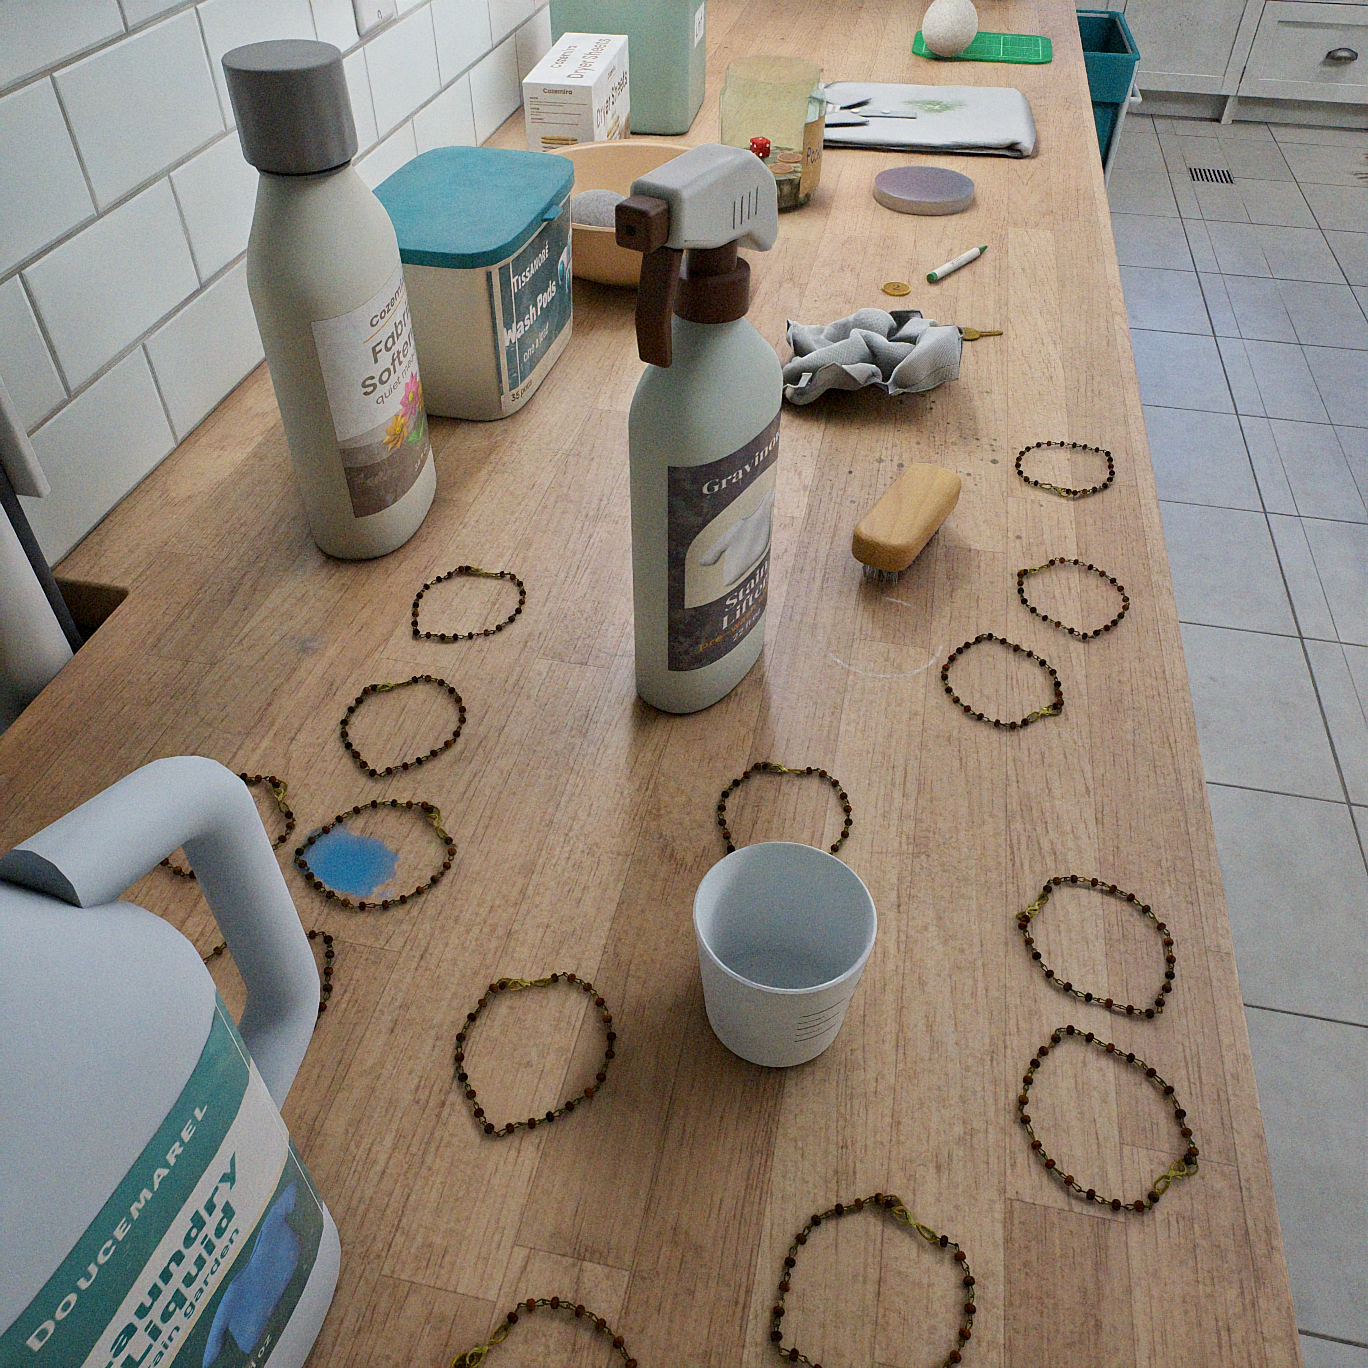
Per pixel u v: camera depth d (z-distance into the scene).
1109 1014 0.464
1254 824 1.730
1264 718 1.898
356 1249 0.396
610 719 0.587
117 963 0.252
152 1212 0.264
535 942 0.488
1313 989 1.522
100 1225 0.247
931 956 0.483
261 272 0.569
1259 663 1.999
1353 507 2.352
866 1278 0.389
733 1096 0.437
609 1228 0.401
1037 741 0.576
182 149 0.735
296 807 0.542
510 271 0.741
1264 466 2.465
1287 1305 0.384
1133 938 0.491
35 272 0.627
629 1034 0.456
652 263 0.431
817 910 0.459
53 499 0.666
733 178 0.433
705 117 1.295
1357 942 1.577
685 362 0.473
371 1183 0.412
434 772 0.559
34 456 0.578
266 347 0.597
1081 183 1.149
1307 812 1.748
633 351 0.881
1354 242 3.357
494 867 0.517
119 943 0.256
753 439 0.502
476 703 0.595
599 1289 0.387
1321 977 1.536
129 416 0.722
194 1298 0.291
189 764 0.297
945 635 0.636
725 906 0.454
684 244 0.422
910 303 0.945
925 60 1.467
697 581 0.528
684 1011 0.464
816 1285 0.388
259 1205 0.314
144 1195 0.260
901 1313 0.381
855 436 0.791
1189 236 3.385
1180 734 0.581
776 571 0.678
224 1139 0.289
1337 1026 1.482
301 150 0.549
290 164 0.553
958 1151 0.422
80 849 0.261
